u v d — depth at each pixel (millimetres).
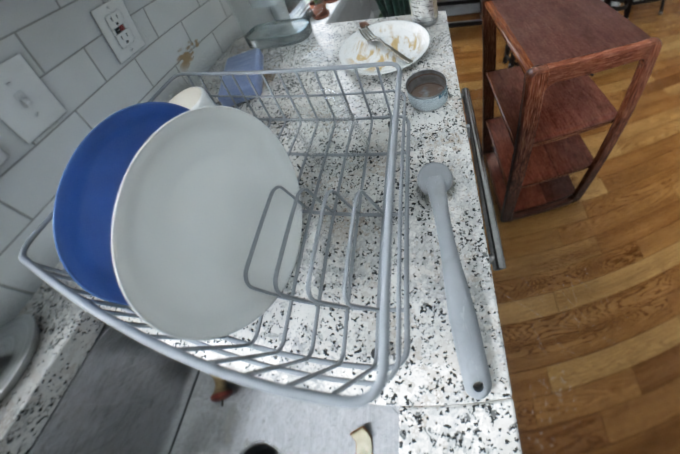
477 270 191
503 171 823
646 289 499
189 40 481
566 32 600
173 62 423
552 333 464
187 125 146
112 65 274
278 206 208
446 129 367
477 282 180
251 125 214
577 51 532
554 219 854
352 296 168
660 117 1175
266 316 135
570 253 711
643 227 712
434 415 75
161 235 90
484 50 879
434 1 618
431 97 386
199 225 122
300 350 113
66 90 182
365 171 289
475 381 93
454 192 277
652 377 257
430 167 278
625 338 382
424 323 146
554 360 384
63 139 160
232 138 191
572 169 780
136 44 331
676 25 1915
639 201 817
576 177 1006
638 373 280
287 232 159
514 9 729
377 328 131
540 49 556
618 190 894
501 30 651
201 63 509
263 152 221
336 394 53
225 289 107
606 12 658
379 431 109
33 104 130
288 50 592
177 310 67
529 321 517
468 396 87
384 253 133
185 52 463
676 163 910
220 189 157
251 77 449
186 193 125
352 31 650
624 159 1022
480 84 1669
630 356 329
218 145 174
